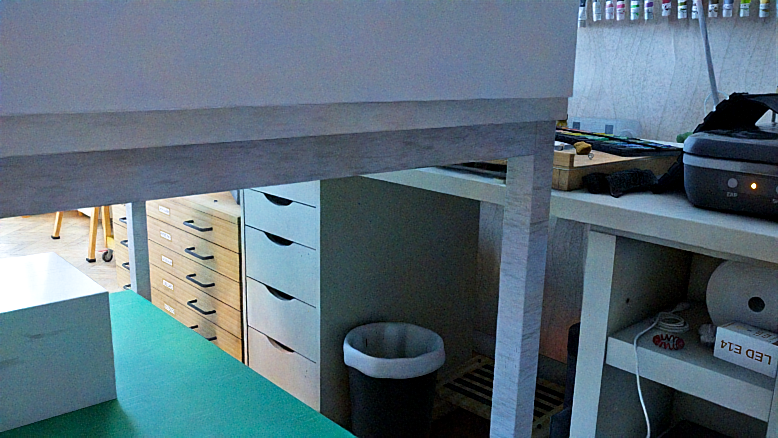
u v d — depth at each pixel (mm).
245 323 1935
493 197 1167
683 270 1230
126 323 1831
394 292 1814
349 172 706
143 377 1524
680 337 1074
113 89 516
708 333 1034
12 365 1272
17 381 1284
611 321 1077
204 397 1441
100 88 509
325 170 685
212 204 2032
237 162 617
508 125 864
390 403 1569
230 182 616
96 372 1386
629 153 1266
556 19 865
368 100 684
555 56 878
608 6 1650
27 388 1299
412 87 721
